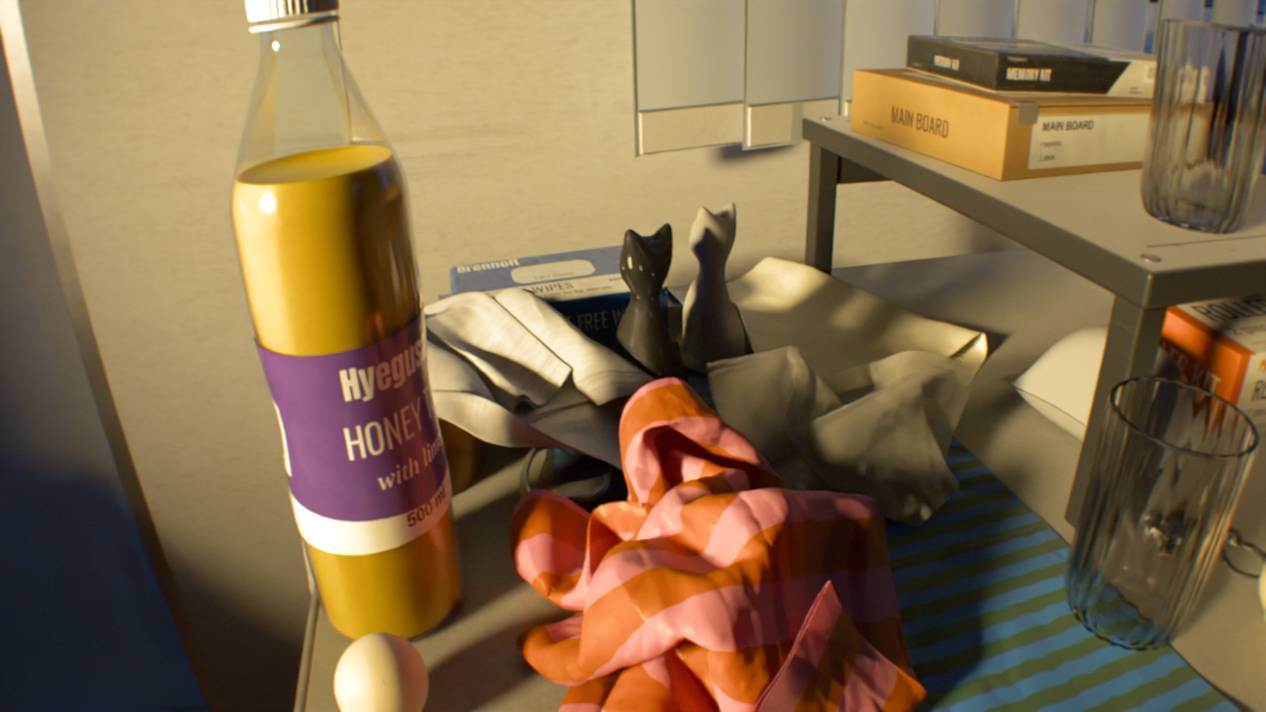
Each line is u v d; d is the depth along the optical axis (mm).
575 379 493
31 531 884
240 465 874
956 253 990
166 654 1001
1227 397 444
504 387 464
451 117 783
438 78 765
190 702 1042
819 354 587
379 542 317
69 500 882
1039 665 315
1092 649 319
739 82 780
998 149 453
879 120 563
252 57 712
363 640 294
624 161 844
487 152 806
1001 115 445
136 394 811
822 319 643
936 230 969
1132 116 477
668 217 881
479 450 465
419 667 295
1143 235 365
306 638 349
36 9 637
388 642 293
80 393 836
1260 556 355
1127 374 346
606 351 492
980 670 316
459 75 768
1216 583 346
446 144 792
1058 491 425
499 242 847
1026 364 565
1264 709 277
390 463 310
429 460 328
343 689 282
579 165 834
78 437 855
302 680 326
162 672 1011
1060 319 636
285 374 287
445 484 342
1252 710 278
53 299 787
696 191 876
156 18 673
